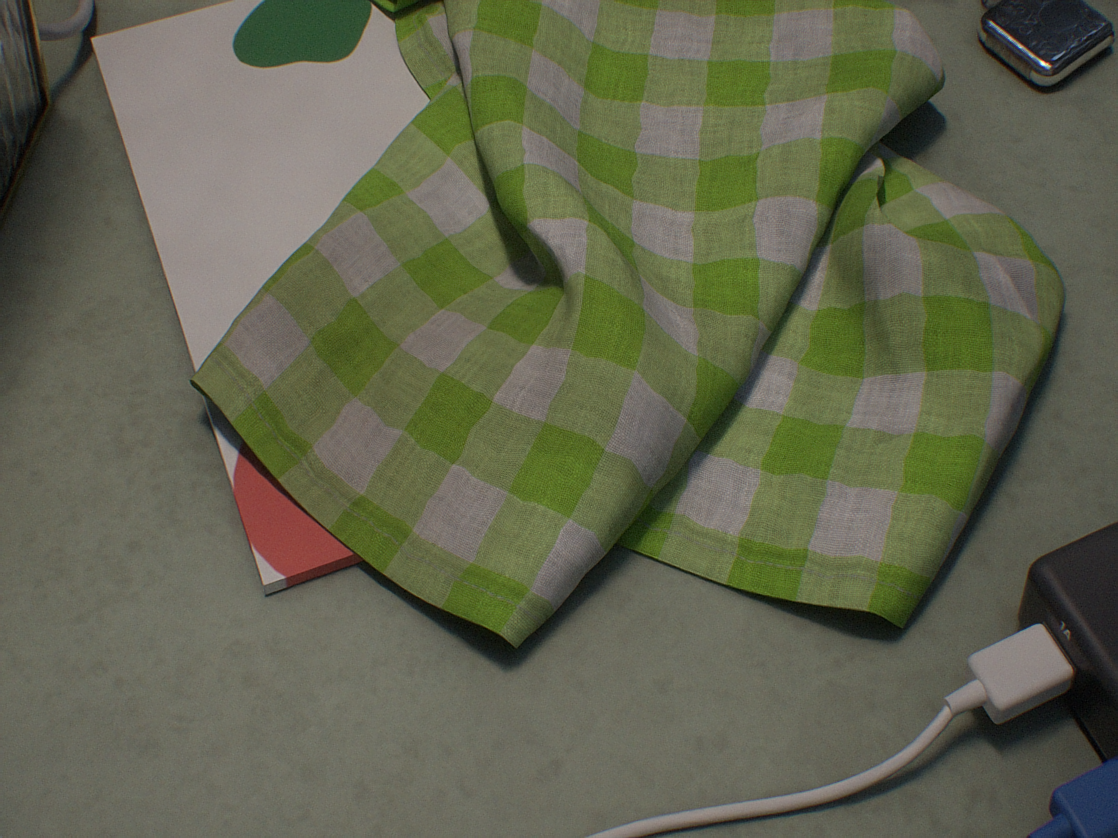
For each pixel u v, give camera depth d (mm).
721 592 549
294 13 685
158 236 621
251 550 554
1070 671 516
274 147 646
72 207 634
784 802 507
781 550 550
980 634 542
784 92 635
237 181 636
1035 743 522
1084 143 658
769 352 594
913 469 554
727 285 590
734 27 660
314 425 571
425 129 636
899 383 576
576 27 653
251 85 663
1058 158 654
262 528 555
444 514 550
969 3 700
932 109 667
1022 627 537
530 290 594
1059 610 519
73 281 615
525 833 504
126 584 548
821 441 567
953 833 506
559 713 526
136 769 514
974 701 513
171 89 662
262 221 626
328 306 587
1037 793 513
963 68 679
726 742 521
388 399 575
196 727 522
